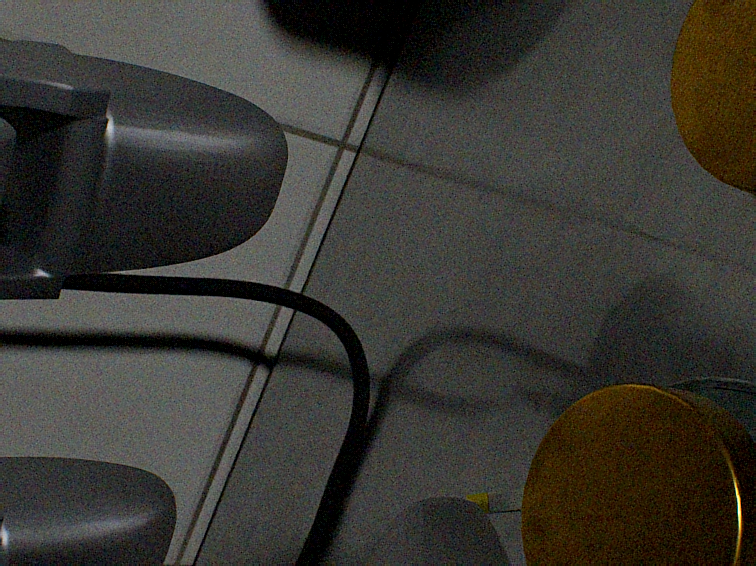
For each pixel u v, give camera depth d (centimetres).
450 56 52.1
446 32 52.6
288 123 54.2
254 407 59.0
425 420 49.8
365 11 54.2
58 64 15.2
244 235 17.4
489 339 48.1
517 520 45.7
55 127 15.1
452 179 50.9
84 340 52.8
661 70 44.4
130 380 54.8
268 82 53.0
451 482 48.3
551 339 46.0
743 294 40.6
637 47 45.3
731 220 41.4
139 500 18.9
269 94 53.2
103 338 53.3
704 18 31.3
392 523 15.4
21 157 15.5
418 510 15.4
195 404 57.1
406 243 52.2
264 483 56.3
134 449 56.2
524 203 47.9
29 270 15.6
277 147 17.1
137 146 15.3
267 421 56.9
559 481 32.2
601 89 46.2
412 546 14.4
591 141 46.1
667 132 43.8
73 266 15.7
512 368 47.1
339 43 54.1
